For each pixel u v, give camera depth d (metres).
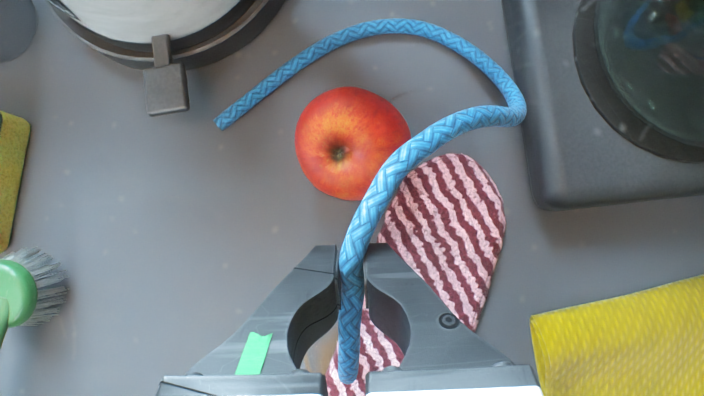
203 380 0.108
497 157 0.282
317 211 0.283
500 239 0.272
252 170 0.287
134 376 0.277
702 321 0.250
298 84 0.292
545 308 0.271
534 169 0.255
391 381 0.106
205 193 0.287
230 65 0.295
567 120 0.243
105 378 0.277
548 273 0.273
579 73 0.243
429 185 0.274
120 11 0.230
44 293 0.264
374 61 0.292
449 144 0.284
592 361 0.252
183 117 0.293
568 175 0.240
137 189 0.289
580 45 0.244
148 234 0.286
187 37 0.266
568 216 0.277
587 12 0.245
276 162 0.287
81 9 0.232
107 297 0.283
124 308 0.281
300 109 0.290
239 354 0.126
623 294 0.270
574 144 0.241
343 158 0.231
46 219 0.290
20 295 0.250
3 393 0.279
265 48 0.296
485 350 0.123
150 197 0.288
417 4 0.295
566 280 0.273
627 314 0.253
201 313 0.279
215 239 0.284
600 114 0.242
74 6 0.230
